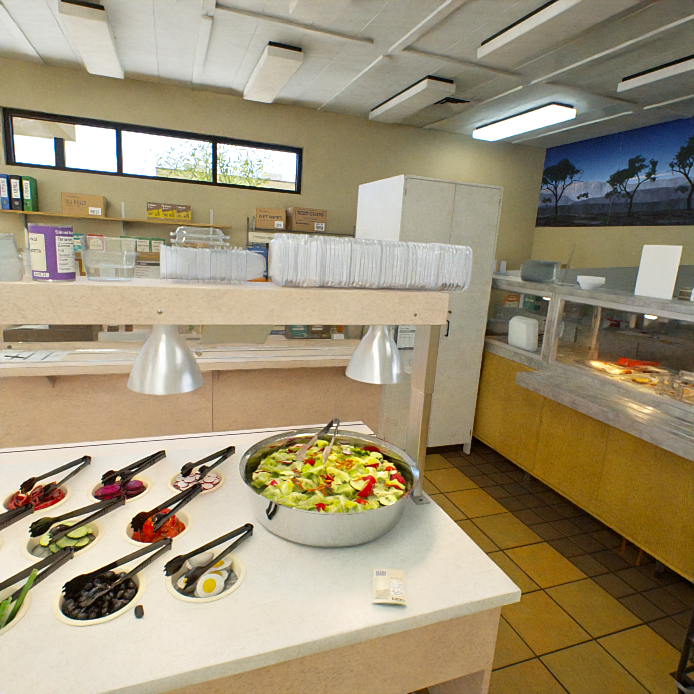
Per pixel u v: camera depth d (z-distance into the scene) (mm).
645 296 2601
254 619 883
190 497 1230
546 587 2327
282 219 4885
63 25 3372
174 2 2884
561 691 1773
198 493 1273
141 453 1509
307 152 5174
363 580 1004
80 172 4553
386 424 3457
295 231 5155
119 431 2883
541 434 3096
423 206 3176
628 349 4621
